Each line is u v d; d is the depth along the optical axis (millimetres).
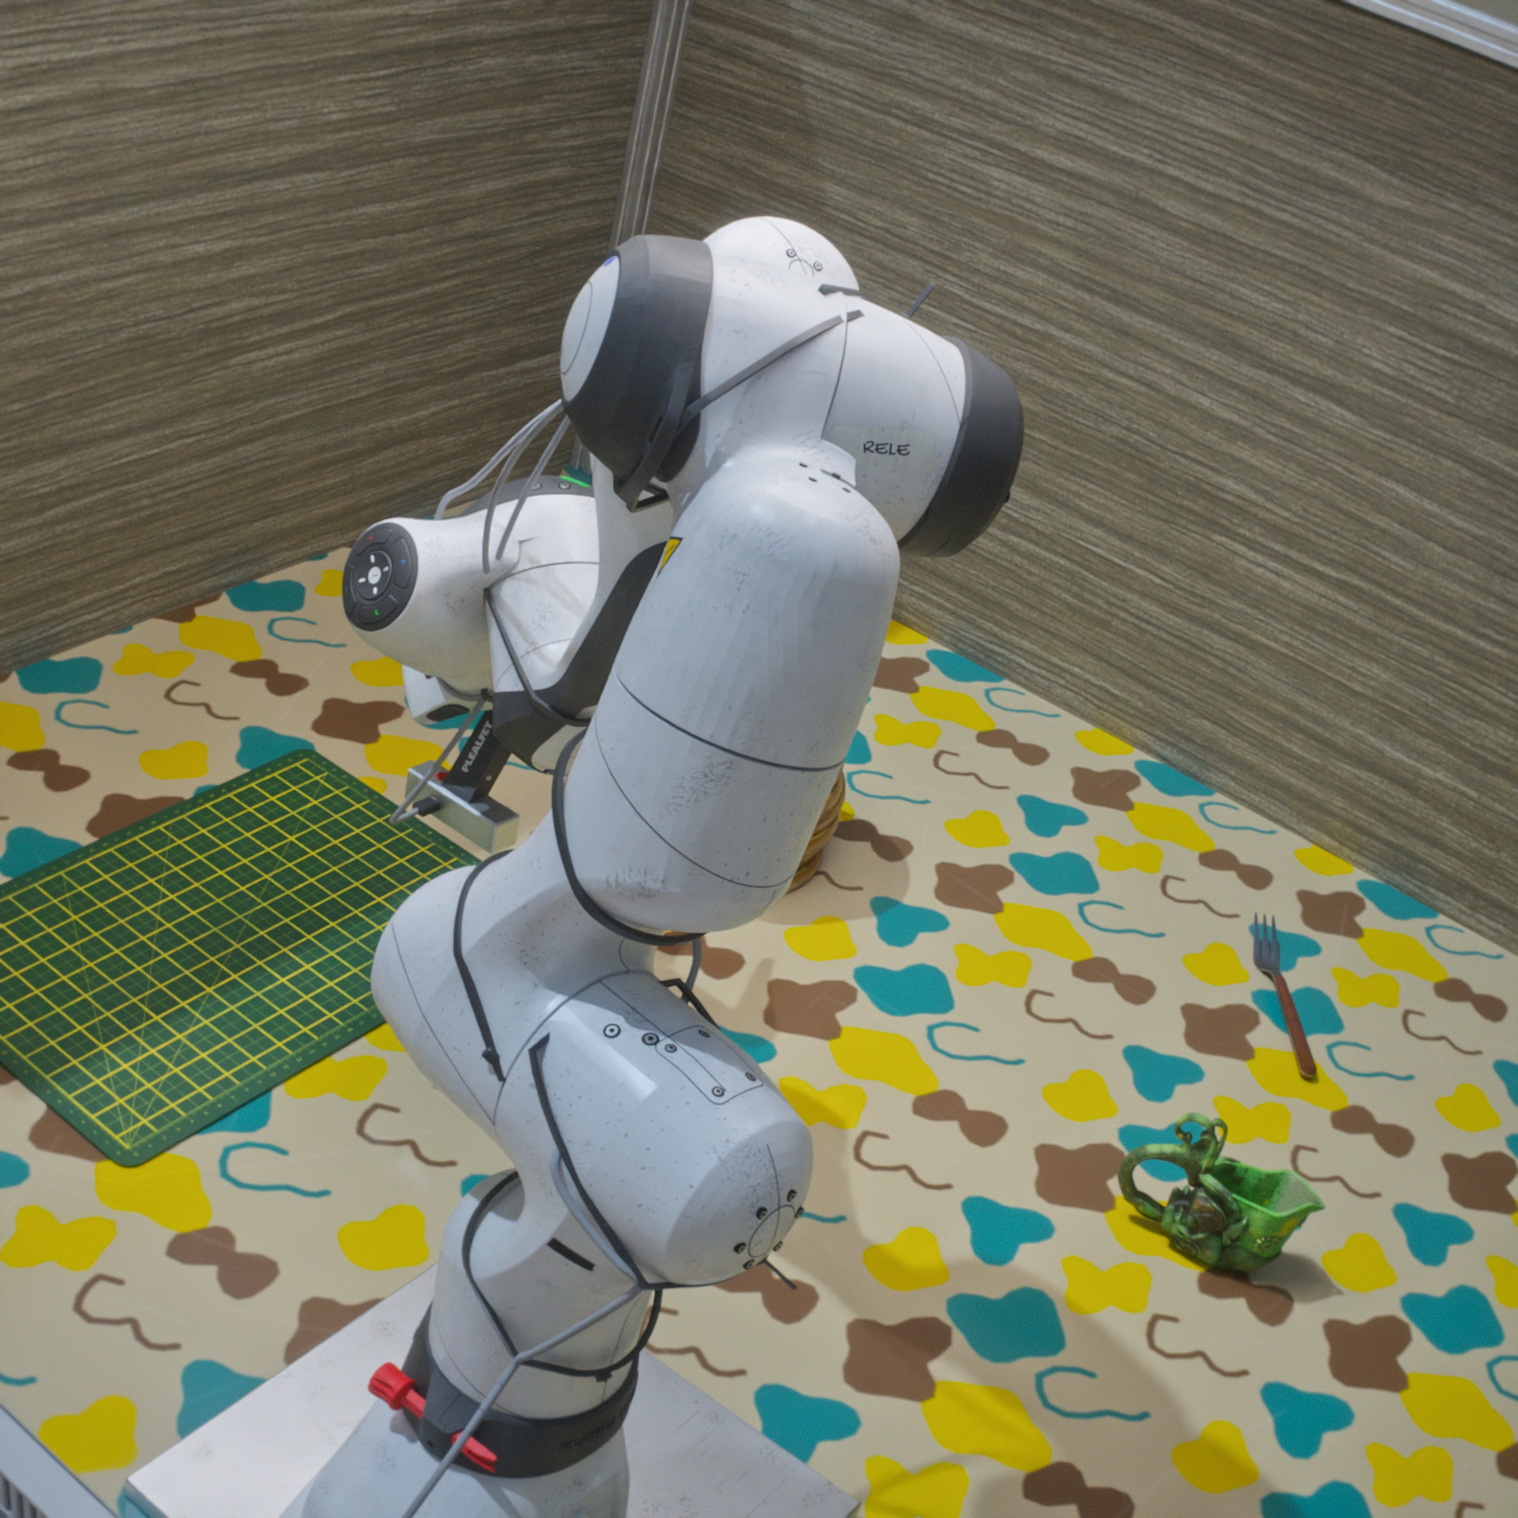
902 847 1856
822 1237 1429
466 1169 1417
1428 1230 1551
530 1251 973
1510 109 1647
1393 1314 1464
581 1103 929
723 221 2173
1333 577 1897
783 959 1686
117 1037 1447
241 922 1583
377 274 1962
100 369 1730
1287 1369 1400
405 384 2074
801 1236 1426
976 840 1889
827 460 909
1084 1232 1482
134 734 1767
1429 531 1824
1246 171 1813
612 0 2041
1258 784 2017
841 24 2007
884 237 2063
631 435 902
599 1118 922
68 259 1642
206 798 1707
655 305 890
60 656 1845
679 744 884
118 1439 1164
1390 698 1902
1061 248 1951
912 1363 1346
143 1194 1332
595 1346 1031
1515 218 1679
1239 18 1764
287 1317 1273
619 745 901
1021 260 1981
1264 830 2005
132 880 1598
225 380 1862
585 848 915
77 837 1632
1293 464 1884
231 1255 1306
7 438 1680
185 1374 1217
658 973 1640
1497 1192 1604
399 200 1936
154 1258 1289
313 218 1854
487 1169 1421
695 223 2195
